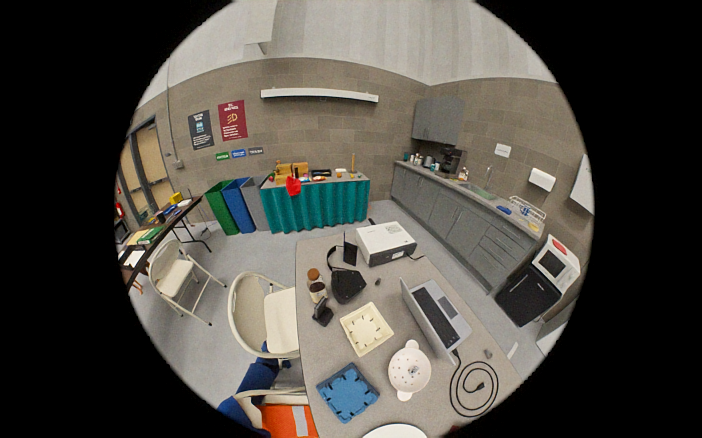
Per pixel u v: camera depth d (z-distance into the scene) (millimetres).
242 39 856
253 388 261
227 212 1562
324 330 415
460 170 1729
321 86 1583
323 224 2032
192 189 1579
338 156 2222
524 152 914
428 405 175
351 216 2095
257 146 1727
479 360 258
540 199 818
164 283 522
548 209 731
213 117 1260
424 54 1683
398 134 2327
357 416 171
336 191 1871
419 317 375
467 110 1474
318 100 1680
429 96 2040
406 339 388
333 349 360
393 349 361
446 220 1659
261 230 1885
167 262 521
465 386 194
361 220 2204
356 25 1208
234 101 1282
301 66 1347
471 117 1454
